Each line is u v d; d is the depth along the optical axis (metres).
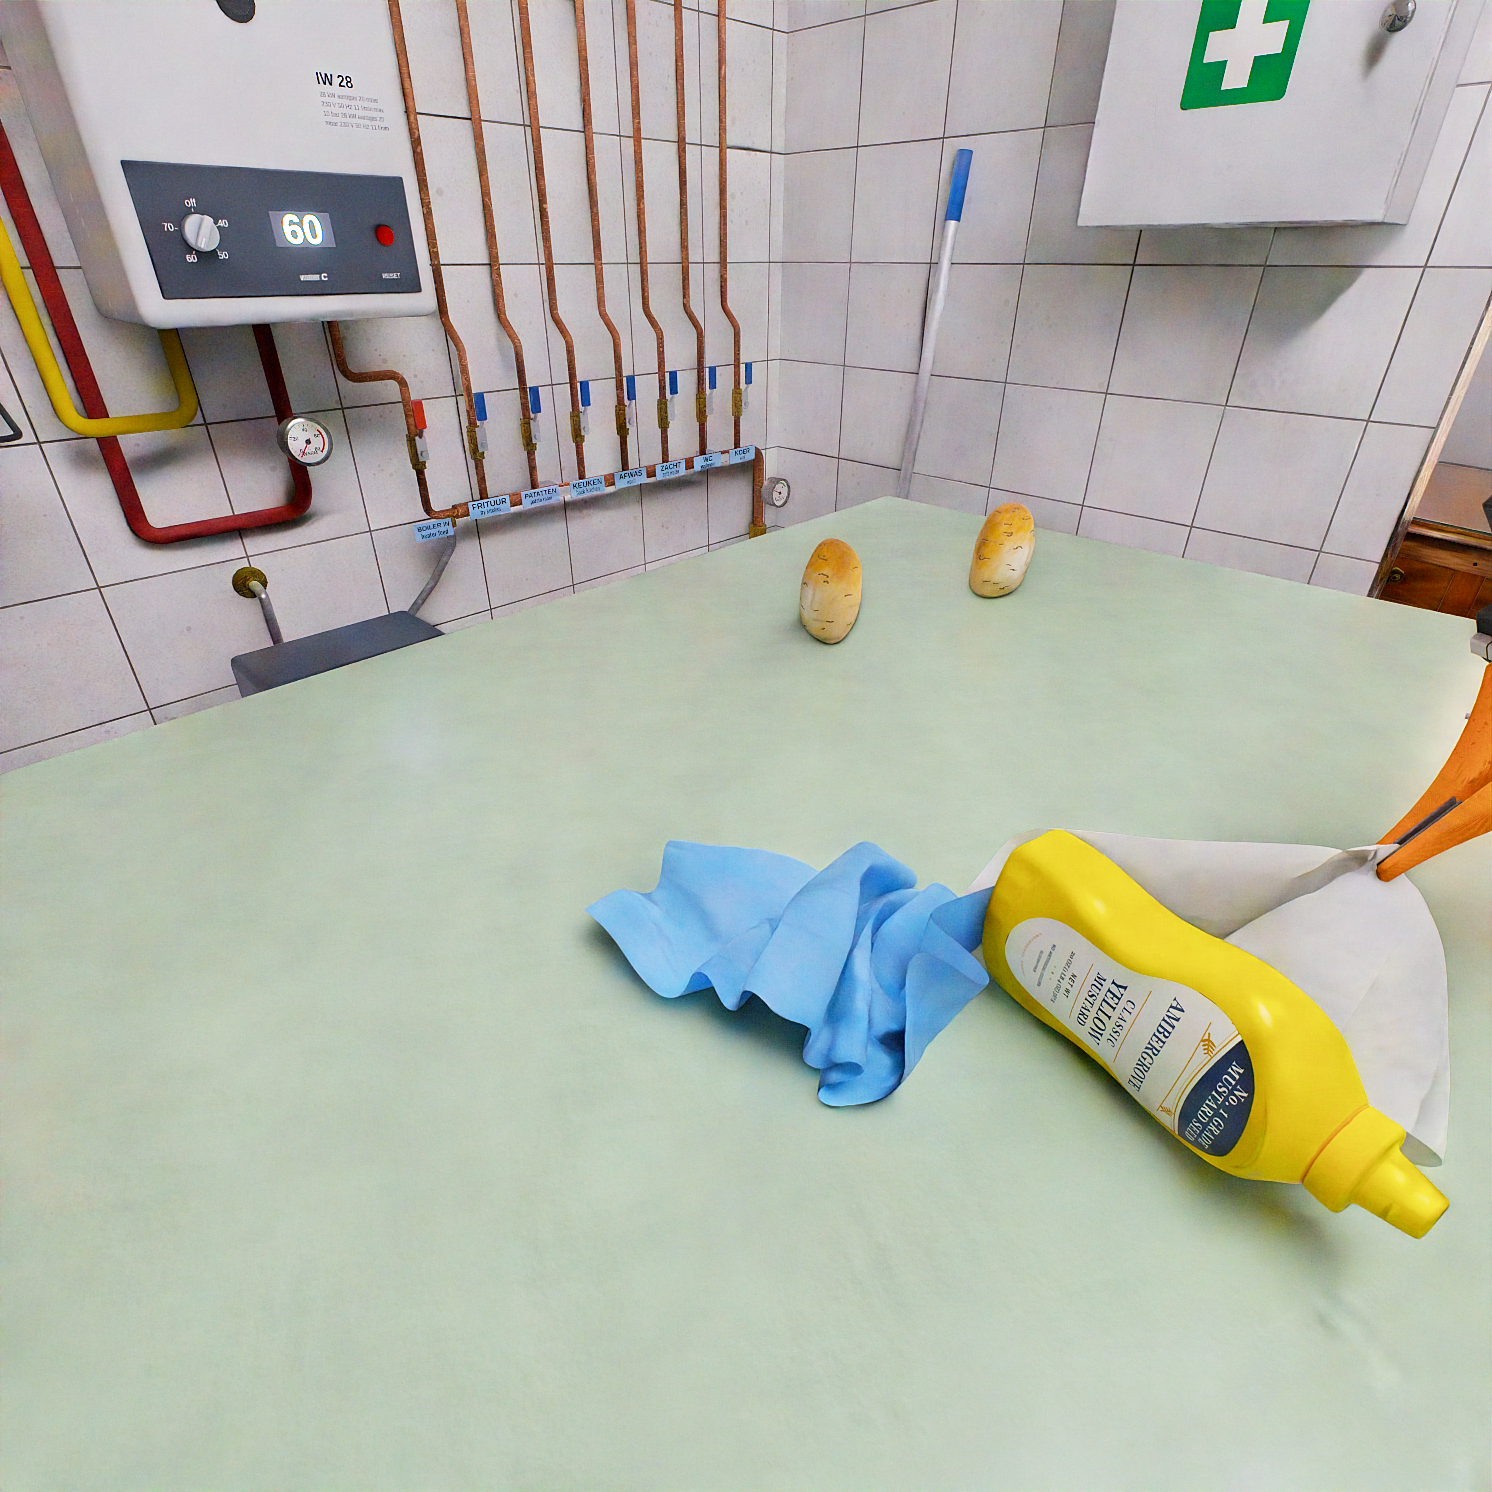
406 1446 0.270
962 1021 0.420
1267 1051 0.304
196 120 0.891
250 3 0.885
